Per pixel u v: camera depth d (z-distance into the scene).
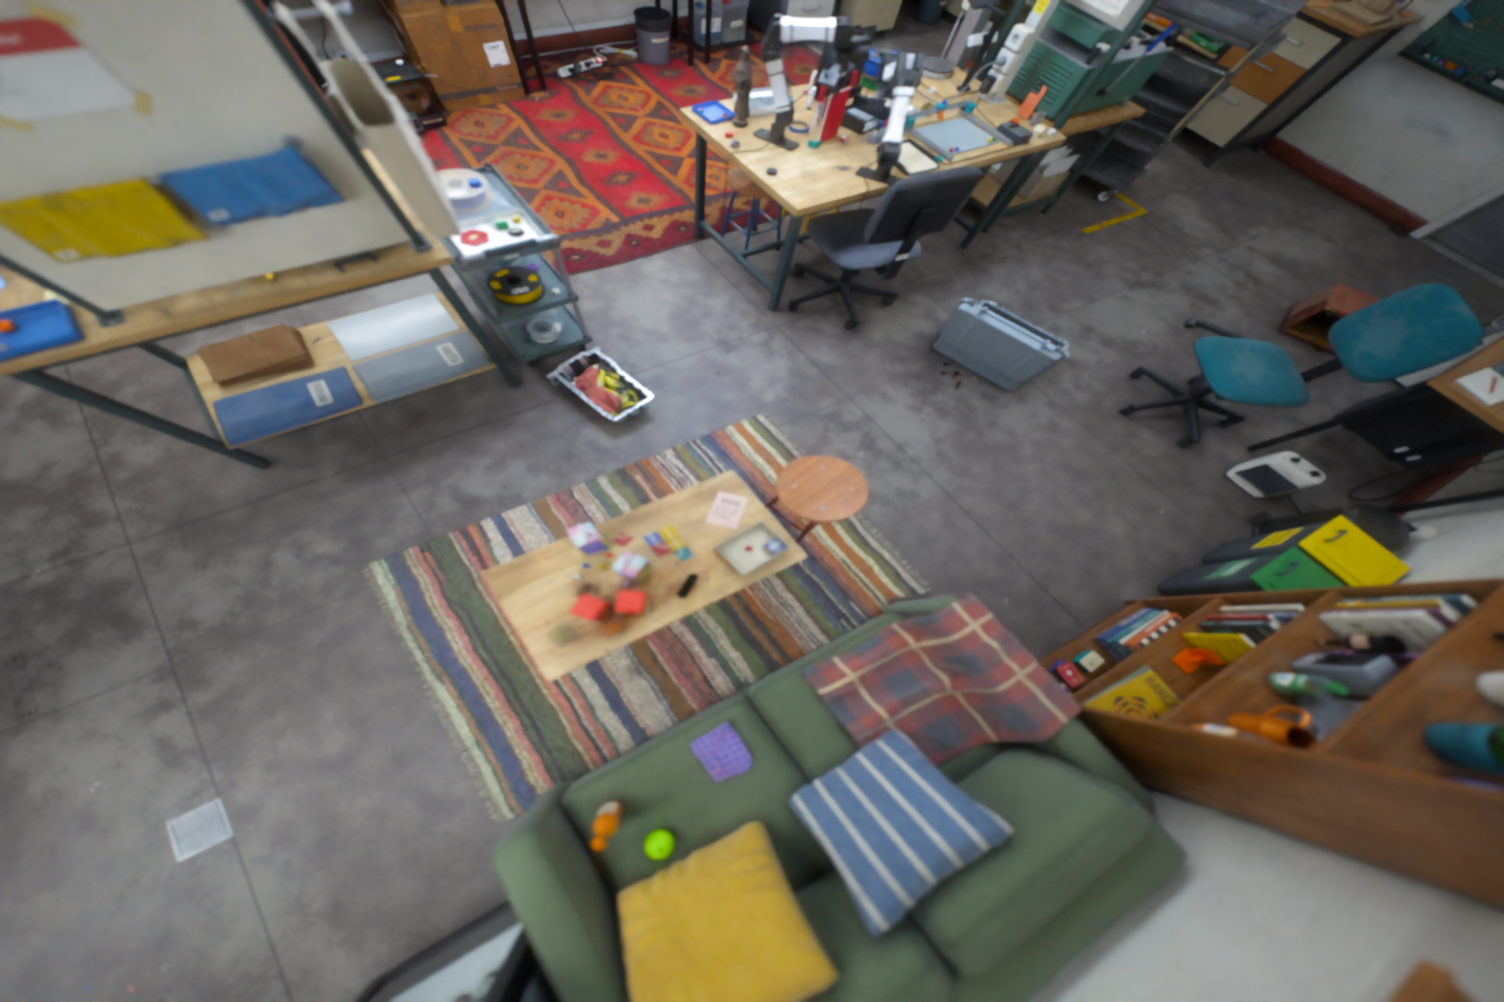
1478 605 1.097
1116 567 2.190
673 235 2.856
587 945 1.076
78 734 1.627
